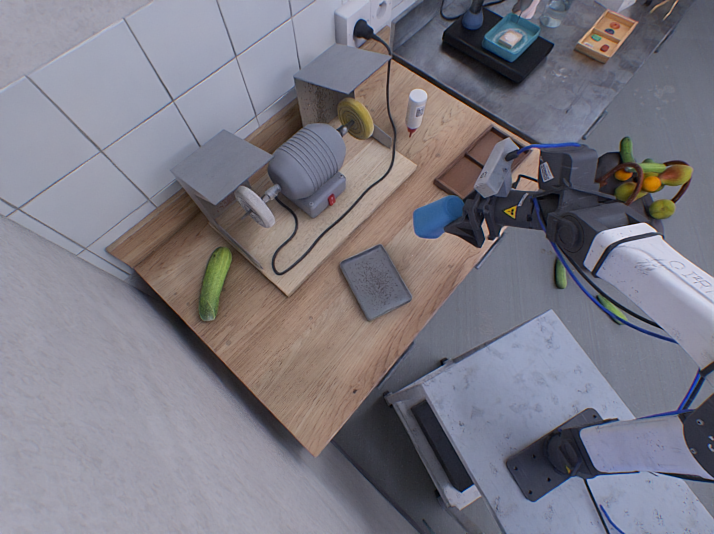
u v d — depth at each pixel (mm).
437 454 1244
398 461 1479
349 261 831
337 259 840
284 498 518
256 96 809
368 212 861
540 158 500
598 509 611
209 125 761
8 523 185
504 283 1765
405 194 905
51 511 209
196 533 296
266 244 830
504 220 561
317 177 743
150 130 666
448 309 1717
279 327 780
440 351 1643
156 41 578
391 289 807
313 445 695
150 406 420
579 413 674
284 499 515
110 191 683
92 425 304
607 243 410
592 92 1028
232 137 682
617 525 613
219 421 569
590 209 453
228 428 576
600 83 1041
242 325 782
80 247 711
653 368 1613
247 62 734
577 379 700
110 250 752
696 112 2159
